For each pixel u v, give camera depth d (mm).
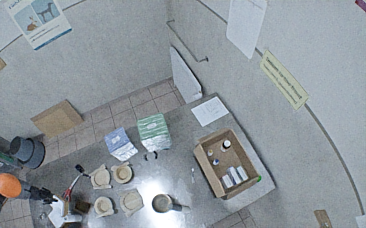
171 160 1004
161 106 2249
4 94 1325
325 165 499
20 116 1675
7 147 1922
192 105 1171
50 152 2038
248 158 849
